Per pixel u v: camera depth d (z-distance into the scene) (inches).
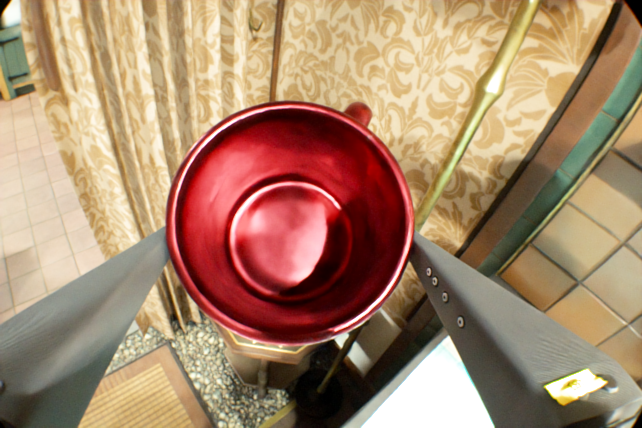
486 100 14.42
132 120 25.65
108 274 3.36
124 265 3.57
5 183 66.02
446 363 18.13
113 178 26.68
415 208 28.45
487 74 13.94
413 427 15.41
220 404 45.19
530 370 2.32
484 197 23.08
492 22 18.10
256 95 36.74
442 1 19.73
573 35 15.13
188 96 27.74
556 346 2.56
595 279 18.05
